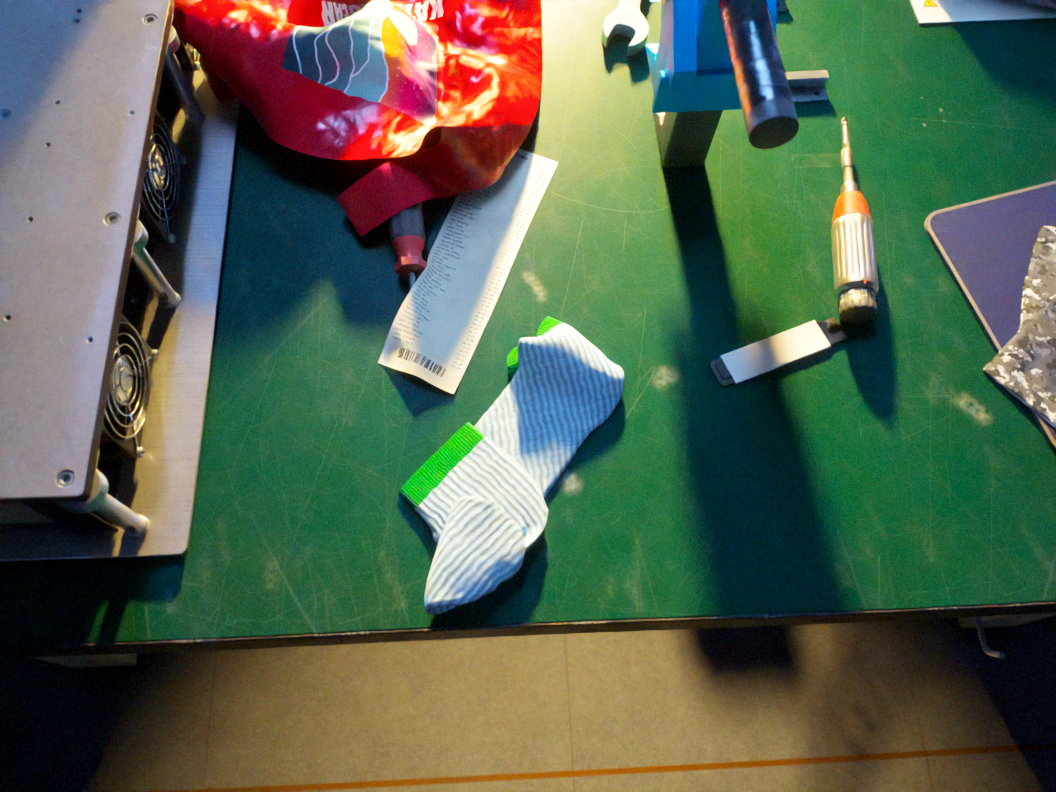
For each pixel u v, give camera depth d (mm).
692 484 663
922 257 759
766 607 627
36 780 1272
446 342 703
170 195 731
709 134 750
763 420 688
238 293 716
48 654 623
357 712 1330
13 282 570
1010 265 755
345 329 706
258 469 654
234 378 684
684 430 682
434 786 1292
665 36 670
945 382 709
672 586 630
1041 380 703
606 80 828
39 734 1297
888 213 777
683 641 1394
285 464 656
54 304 565
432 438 670
